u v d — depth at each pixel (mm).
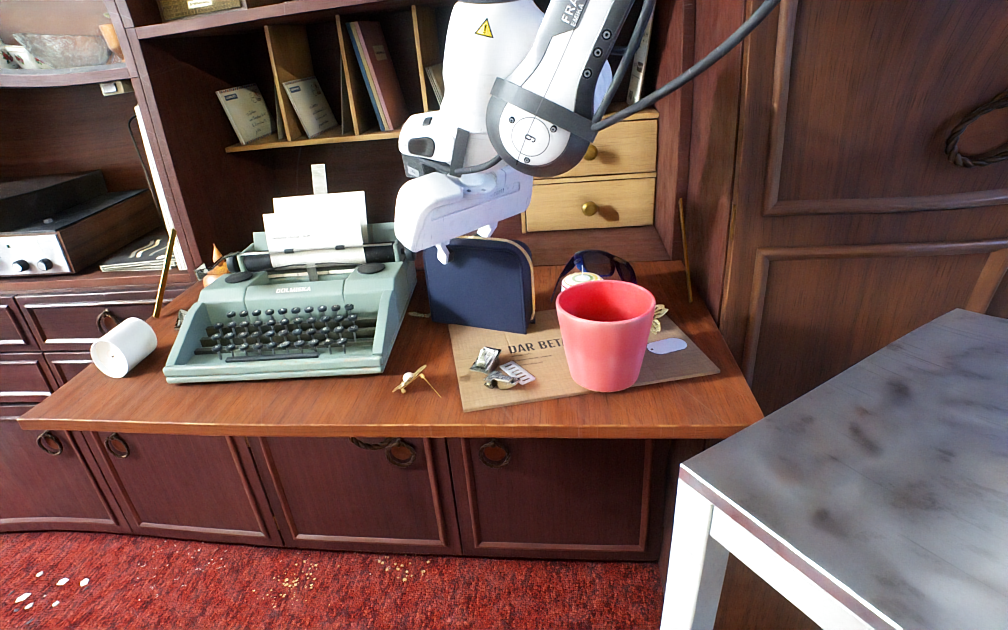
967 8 549
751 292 702
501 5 526
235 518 1354
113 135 1358
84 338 1162
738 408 579
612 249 1018
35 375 1231
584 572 1294
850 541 373
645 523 1188
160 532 1424
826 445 461
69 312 1136
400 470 1213
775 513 404
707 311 774
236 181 1186
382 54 1142
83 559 1445
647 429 572
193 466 1291
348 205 881
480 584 1293
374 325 779
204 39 1068
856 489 414
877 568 354
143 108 941
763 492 424
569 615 1199
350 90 1066
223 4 901
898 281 671
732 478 442
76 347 1177
